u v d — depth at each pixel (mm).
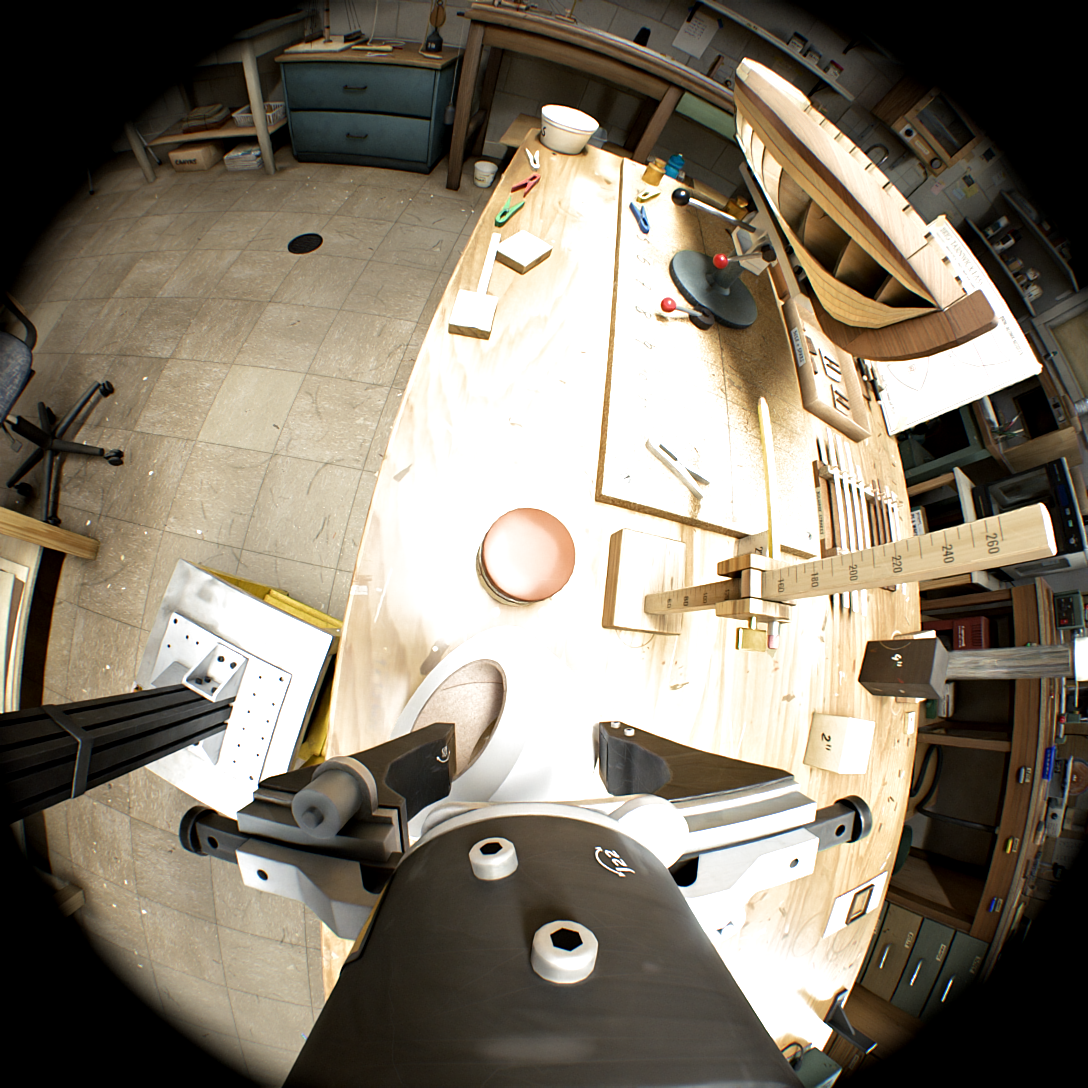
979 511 1062
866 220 147
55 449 622
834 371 502
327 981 174
